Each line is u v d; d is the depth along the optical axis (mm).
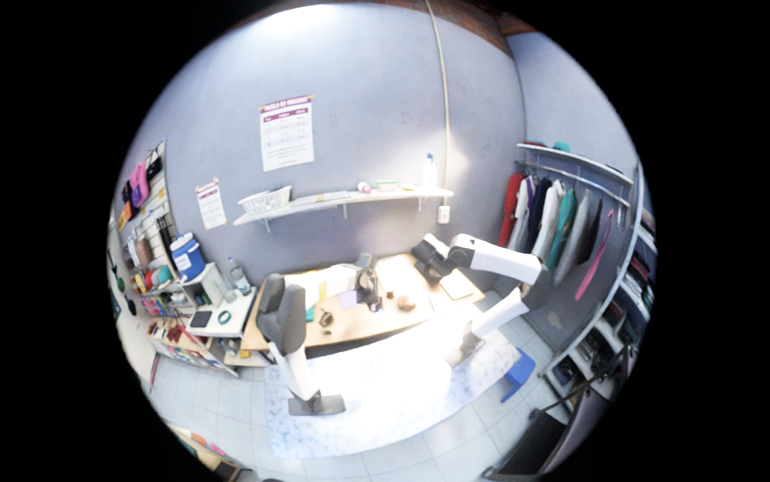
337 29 308
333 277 362
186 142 365
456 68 611
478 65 582
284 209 686
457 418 764
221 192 671
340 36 360
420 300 840
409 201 1078
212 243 779
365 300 601
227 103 395
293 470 320
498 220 1408
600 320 374
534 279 295
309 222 961
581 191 633
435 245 419
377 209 1047
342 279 392
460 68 610
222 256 849
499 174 1155
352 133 776
